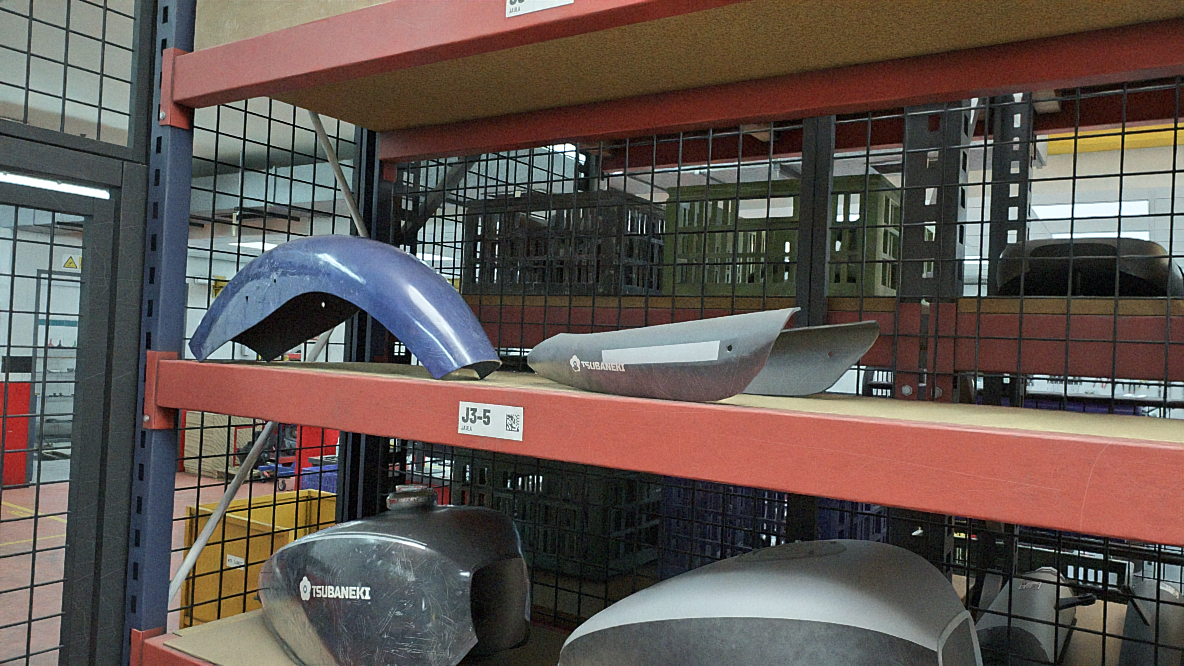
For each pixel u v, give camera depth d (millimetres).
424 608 1054
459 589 1069
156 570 1299
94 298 1281
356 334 1660
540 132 1424
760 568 870
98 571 1300
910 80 1099
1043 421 787
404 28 1024
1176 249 6458
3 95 5509
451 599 1063
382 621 1056
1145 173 1017
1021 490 643
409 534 1085
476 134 1502
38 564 6556
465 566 1080
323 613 1103
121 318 1310
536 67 1207
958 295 1170
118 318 1306
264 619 1383
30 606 1232
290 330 1340
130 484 1330
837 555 897
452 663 1058
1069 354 1067
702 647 820
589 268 1694
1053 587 1404
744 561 921
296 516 1609
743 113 1224
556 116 1407
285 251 1165
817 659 766
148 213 1315
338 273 1100
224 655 1223
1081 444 623
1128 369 1032
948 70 1074
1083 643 1439
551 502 1723
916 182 1173
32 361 9548
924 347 1398
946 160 1153
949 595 893
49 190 1225
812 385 1008
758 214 5725
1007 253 1154
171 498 1315
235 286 1219
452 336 1039
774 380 1035
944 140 1137
